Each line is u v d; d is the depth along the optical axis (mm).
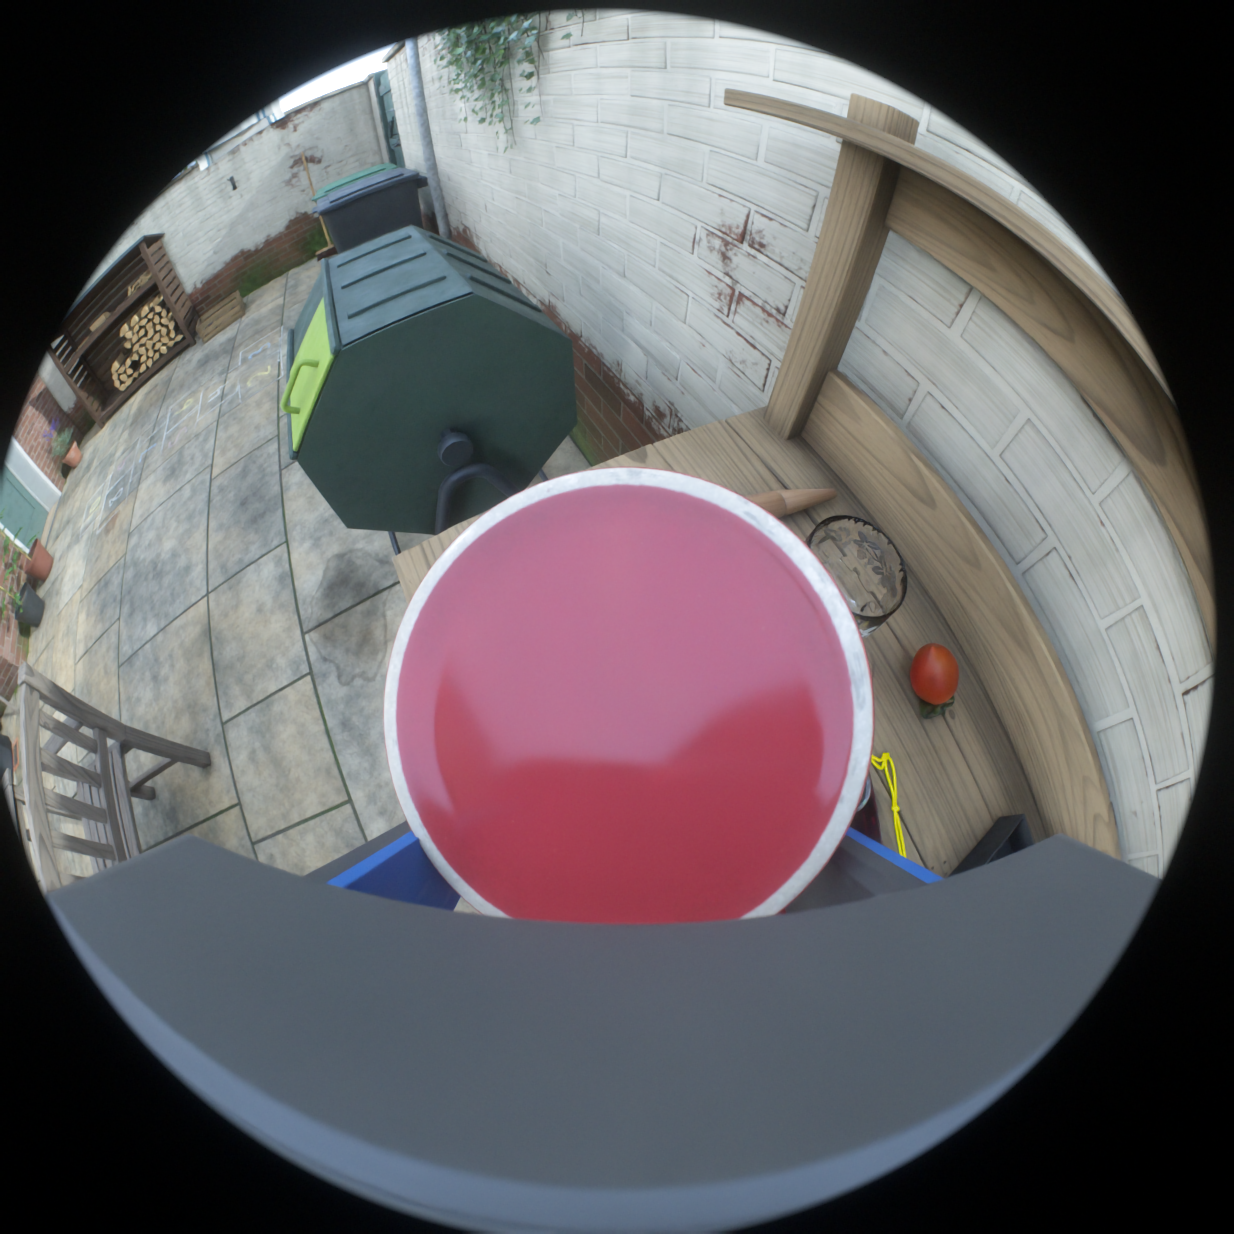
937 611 470
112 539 1664
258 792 1208
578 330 1164
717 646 67
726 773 64
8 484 1164
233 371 2144
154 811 1138
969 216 173
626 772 68
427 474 812
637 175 560
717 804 64
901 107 139
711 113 337
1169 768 175
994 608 381
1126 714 253
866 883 52
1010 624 364
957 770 398
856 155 202
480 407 741
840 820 57
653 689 68
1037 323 186
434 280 565
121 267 1266
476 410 743
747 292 565
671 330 796
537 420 836
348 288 596
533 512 76
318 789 1224
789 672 64
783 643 64
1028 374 257
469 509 960
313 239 2711
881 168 195
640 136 474
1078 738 293
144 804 1142
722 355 711
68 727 566
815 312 392
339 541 1554
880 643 456
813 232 389
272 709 1316
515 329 632
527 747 72
